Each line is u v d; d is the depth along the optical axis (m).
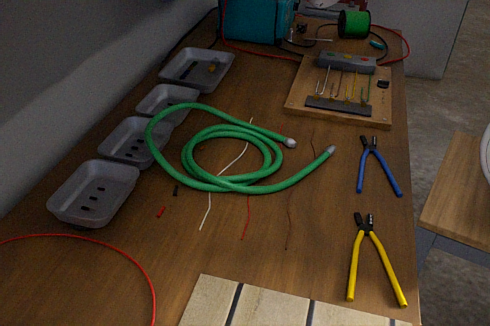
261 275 0.671
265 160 0.882
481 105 3.117
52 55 0.805
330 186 0.849
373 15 3.258
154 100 1.042
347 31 1.432
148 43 1.182
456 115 2.986
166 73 1.140
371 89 1.142
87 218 0.691
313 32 1.501
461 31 4.317
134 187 0.819
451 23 3.160
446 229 0.776
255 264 0.687
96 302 0.619
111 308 0.613
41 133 0.816
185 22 1.414
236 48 1.351
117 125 0.983
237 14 1.359
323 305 0.632
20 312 0.601
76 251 0.691
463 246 0.777
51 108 0.831
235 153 0.920
